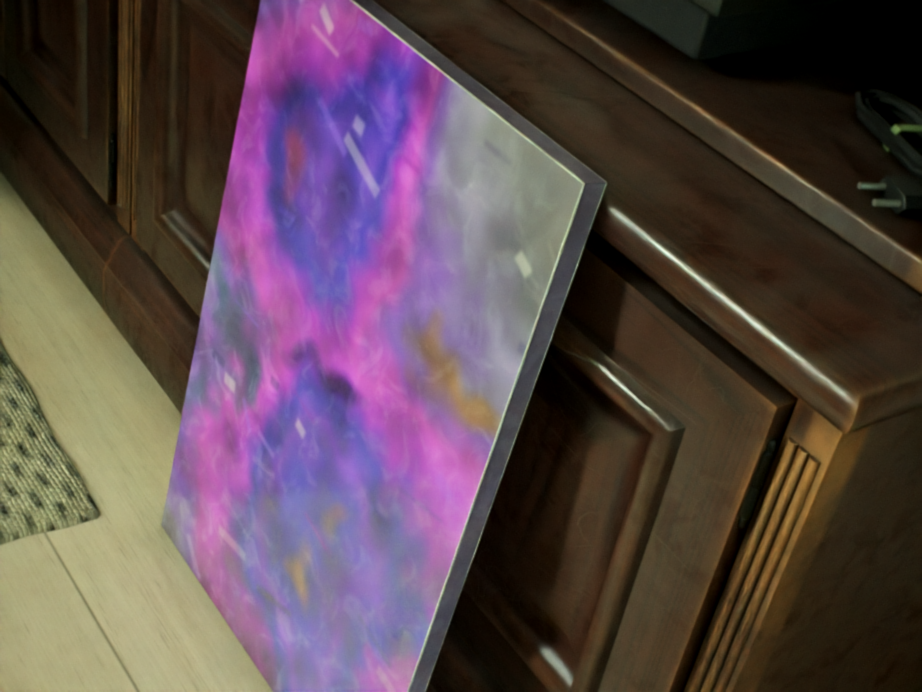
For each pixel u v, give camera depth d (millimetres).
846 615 948
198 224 1453
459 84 924
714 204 869
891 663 1056
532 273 890
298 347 1139
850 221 847
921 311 803
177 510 1373
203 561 1342
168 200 1484
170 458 1494
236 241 1198
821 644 955
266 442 1206
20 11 1715
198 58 1335
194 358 1295
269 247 1154
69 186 1727
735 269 810
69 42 1622
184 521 1364
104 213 1671
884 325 785
